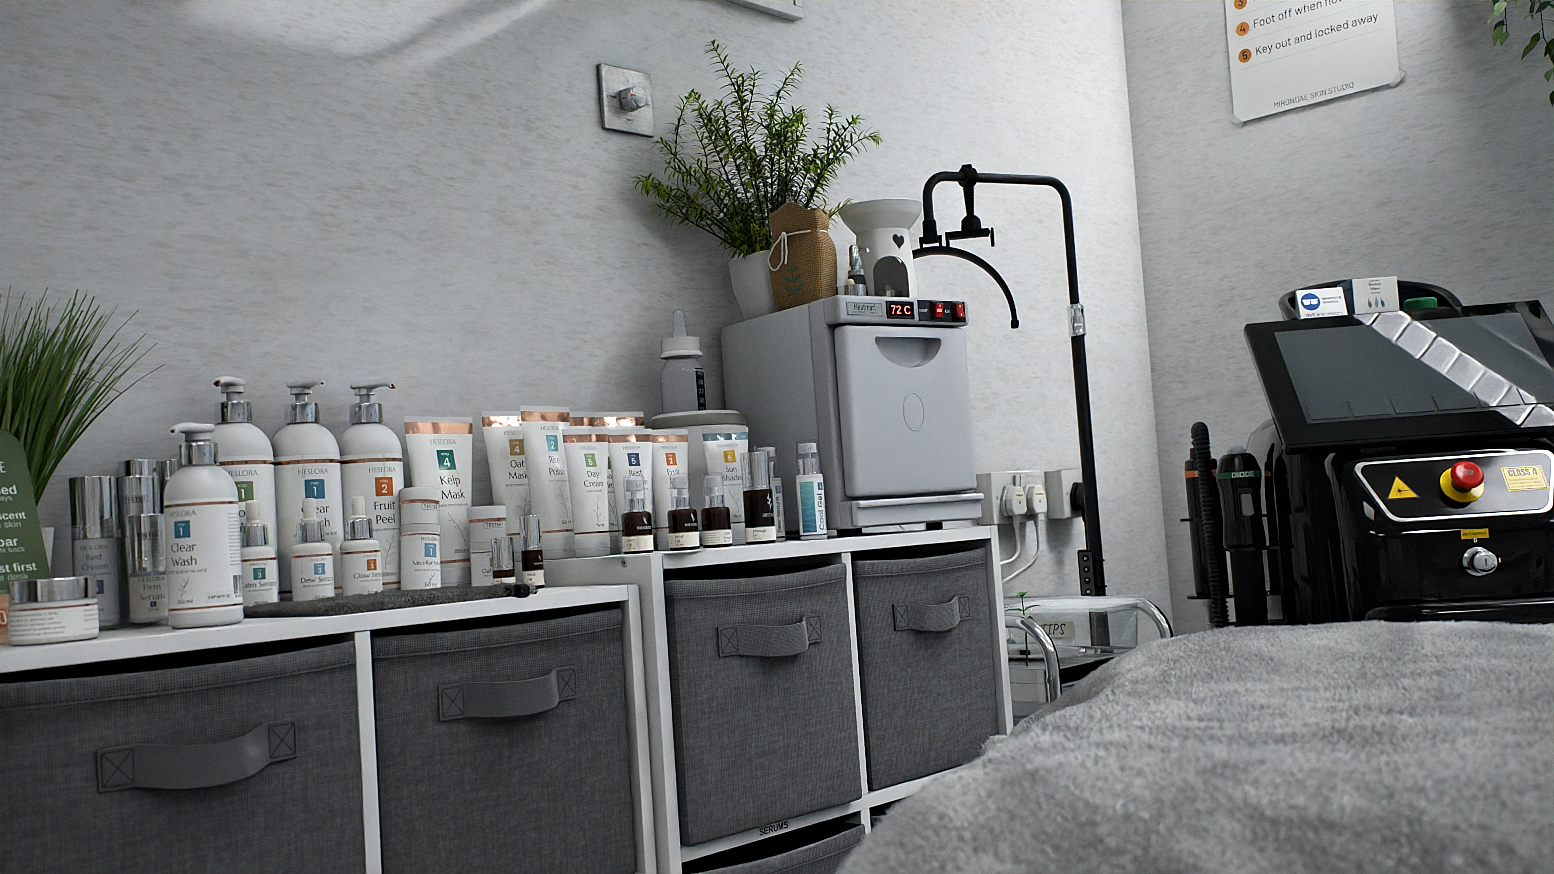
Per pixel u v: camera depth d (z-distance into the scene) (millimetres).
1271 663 1078
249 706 1175
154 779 1108
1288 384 2099
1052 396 2619
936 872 669
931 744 1801
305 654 1215
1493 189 2444
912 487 1838
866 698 1725
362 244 1639
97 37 1451
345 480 1541
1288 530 2115
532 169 1821
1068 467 2635
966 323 1917
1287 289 2686
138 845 1106
